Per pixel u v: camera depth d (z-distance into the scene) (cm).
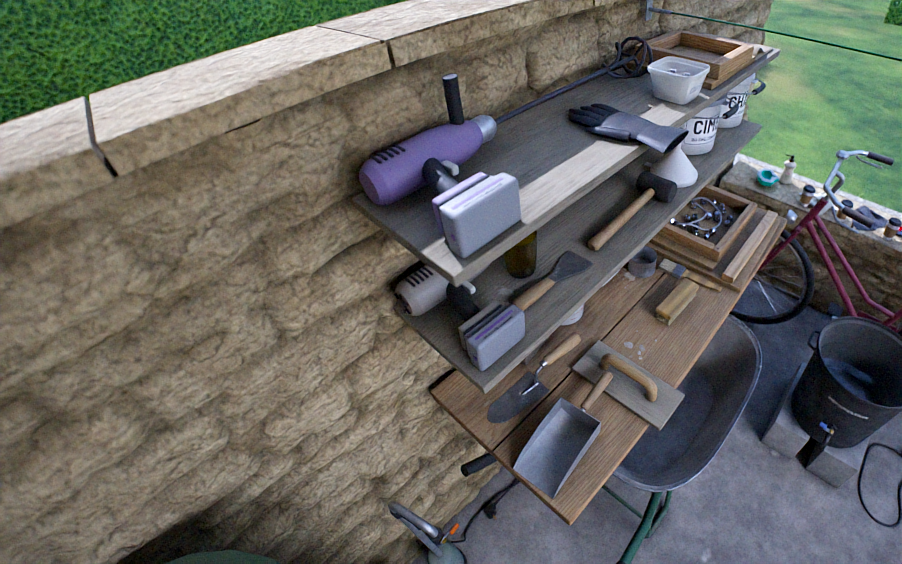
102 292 48.3
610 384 109.2
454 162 72.9
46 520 51.6
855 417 139.2
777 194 226.2
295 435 82.7
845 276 215.5
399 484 120.2
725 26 165.8
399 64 68.2
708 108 123.2
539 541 155.0
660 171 121.3
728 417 139.9
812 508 156.6
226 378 67.2
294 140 61.2
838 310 204.2
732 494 164.3
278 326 72.7
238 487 78.1
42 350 45.1
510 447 98.5
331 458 93.6
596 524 159.1
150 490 62.6
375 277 83.8
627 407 104.4
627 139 81.3
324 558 108.5
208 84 55.5
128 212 47.9
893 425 179.8
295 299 71.6
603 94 101.8
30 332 43.7
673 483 120.7
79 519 54.9
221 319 63.3
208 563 58.5
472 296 91.0
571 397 108.3
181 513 67.8
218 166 54.6
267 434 77.8
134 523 62.1
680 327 124.0
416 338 99.7
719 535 152.6
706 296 132.7
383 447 108.8
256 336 68.8
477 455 151.0
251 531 84.8
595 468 93.8
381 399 100.8
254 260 65.1
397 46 66.6
